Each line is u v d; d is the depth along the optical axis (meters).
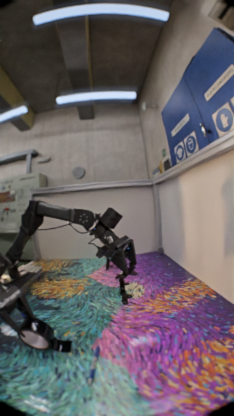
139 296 0.494
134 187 1.059
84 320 0.357
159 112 2.222
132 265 0.466
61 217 0.508
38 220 0.536
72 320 0.352
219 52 0.238
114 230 1.038
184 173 0.650
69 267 0.840
